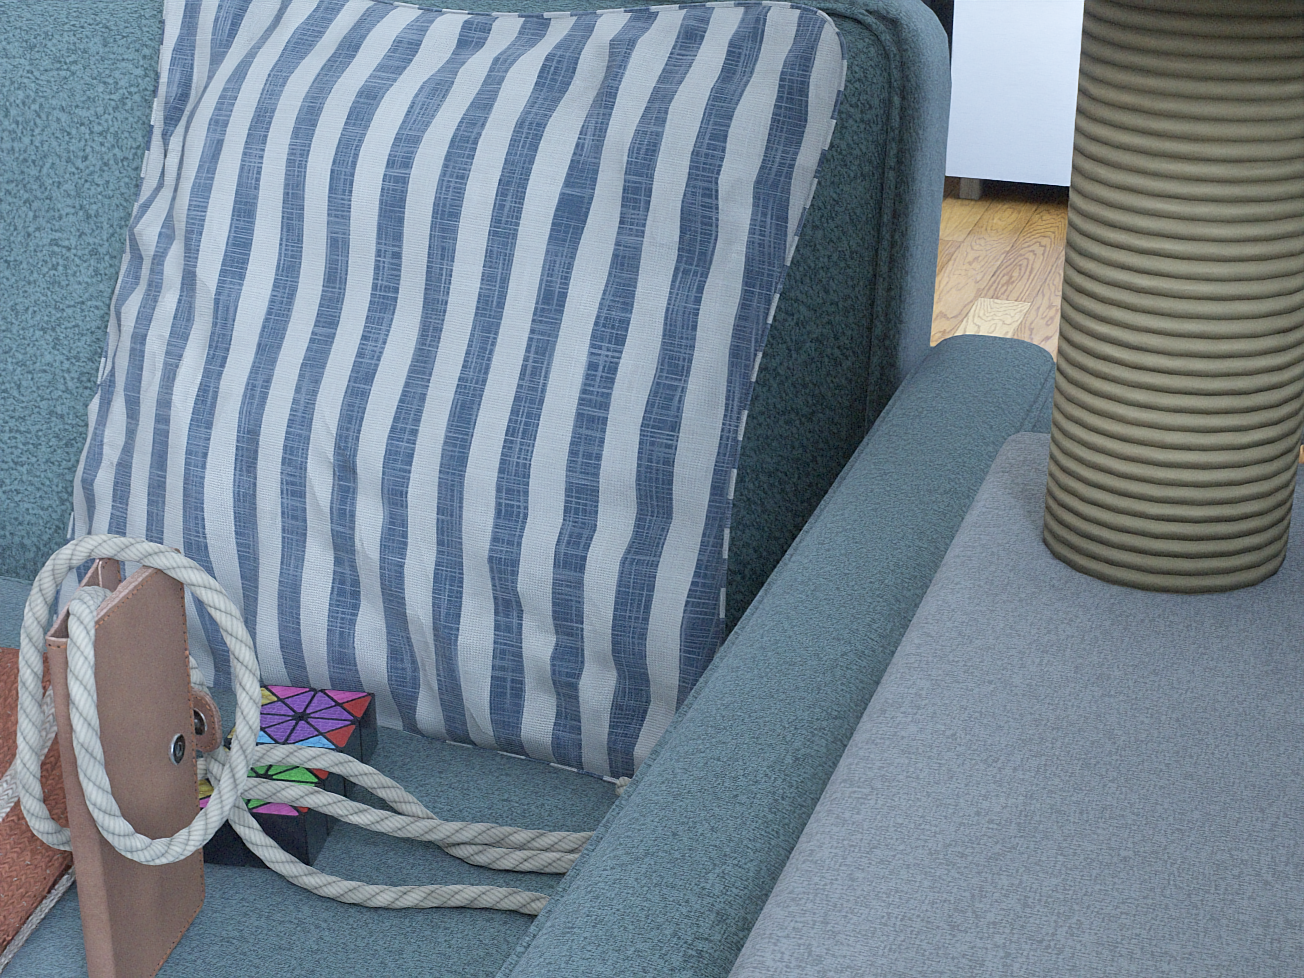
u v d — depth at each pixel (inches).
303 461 42.12
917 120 44.96
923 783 22.08
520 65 42.05
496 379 40.82
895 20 44.73
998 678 24.23
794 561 37.07
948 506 39.00
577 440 40.60
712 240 40.97
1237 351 25.00
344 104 42.39
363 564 42.10
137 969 35.27
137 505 44.56
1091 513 26.40
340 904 38.44
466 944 37.27
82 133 50.15
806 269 45.64
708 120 40.70
